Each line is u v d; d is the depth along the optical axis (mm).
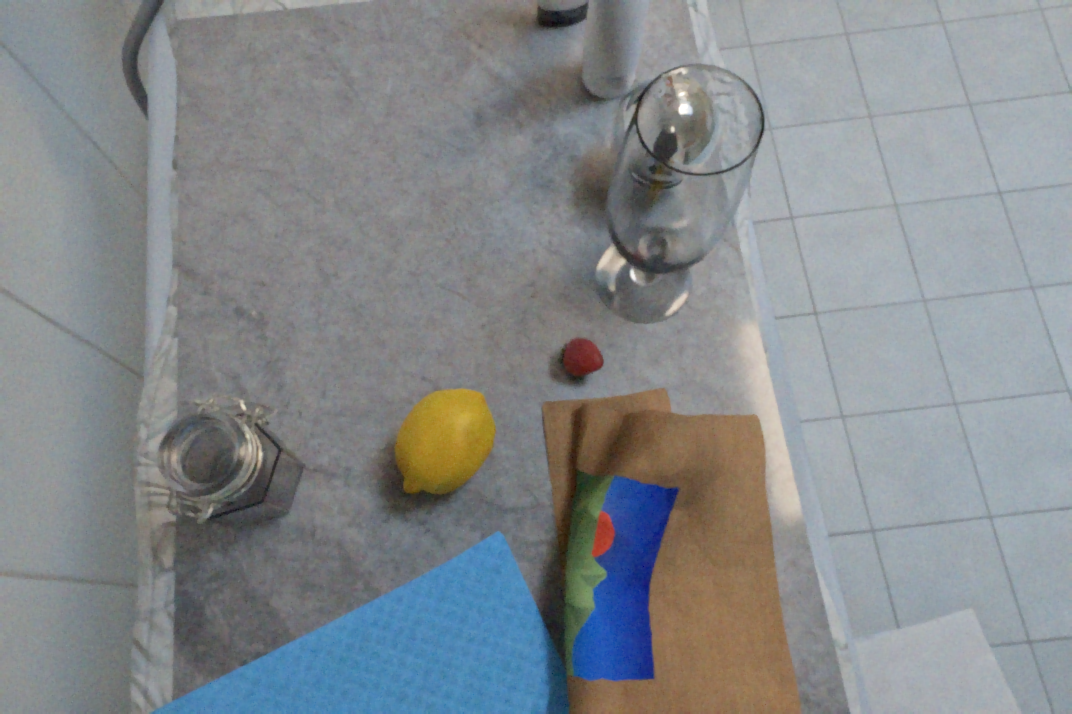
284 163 558
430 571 470
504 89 575
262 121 569
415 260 535
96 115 769
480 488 488
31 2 680
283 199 550
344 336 519
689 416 426
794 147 1593
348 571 474
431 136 564
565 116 568
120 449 734
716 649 447
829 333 1474
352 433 500
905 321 1480
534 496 487
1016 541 1360
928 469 1398
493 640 457
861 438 1415
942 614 1326
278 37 590
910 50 1657
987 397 1435
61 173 691
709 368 510
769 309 529
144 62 900
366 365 513
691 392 506
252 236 541
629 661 426
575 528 447
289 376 511
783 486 487
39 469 607
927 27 1674
